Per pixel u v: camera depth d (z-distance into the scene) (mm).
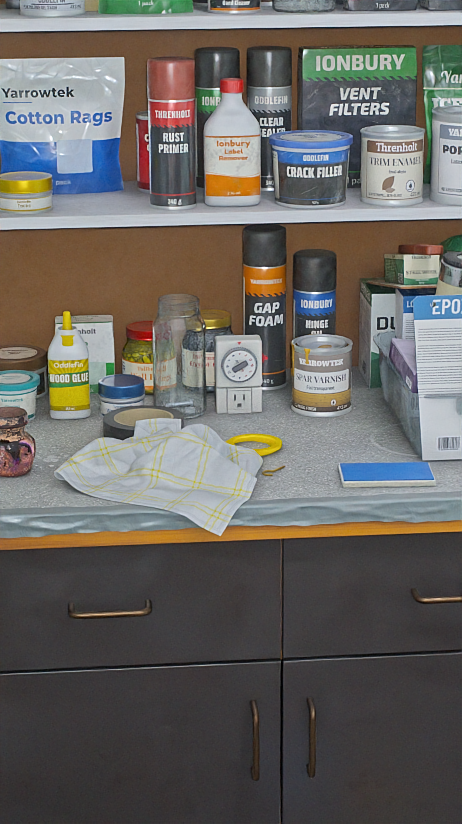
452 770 2262
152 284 2609
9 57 2488
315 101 2444
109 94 2433
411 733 2240
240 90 2315
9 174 2350
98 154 2443
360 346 2637
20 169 2440
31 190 2303
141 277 2604
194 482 2149
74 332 2395
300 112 2460
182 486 2150
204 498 2102
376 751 2243
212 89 2420
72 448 2306
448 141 2336
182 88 2289
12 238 2568
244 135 2323
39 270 2586
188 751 2218
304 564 2154
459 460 2249
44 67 2420
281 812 2270
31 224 2296
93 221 2303
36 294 2597
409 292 2380
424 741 2246
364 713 2225
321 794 2255
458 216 2347
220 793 2241
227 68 2413
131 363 2529
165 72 2279
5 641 2148
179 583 2147
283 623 2177
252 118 2327
